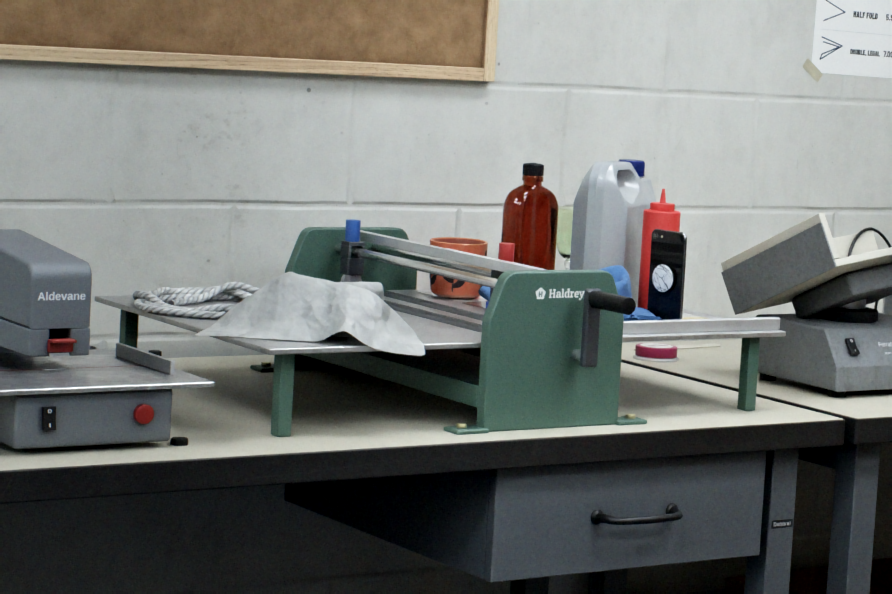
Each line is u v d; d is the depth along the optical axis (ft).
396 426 10.947
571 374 11.204
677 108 14.365
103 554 12.471
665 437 11.350
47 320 10.073
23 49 11.838
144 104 12.323
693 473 11.602
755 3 14.628
